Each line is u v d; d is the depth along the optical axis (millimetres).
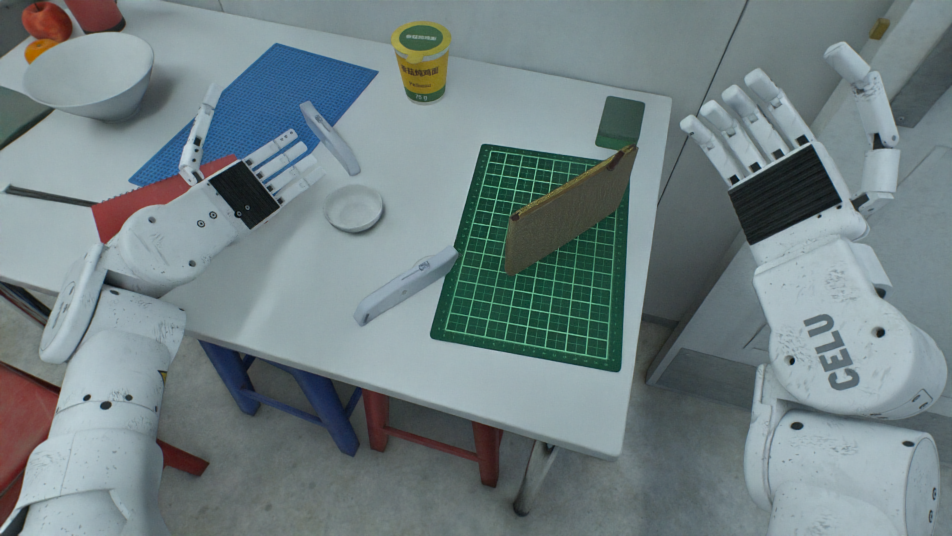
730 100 445
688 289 1371
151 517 408
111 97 807
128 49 906
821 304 361
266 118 905
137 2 1106
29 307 1076
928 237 797
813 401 351
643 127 904
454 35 982
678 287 1376
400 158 859
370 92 951
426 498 1268
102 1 994
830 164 426
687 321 1153
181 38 1037
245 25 1063
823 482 351
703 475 1302
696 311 1105
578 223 734
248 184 662
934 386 362
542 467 890
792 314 374
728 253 984
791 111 443
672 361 1287
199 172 628
